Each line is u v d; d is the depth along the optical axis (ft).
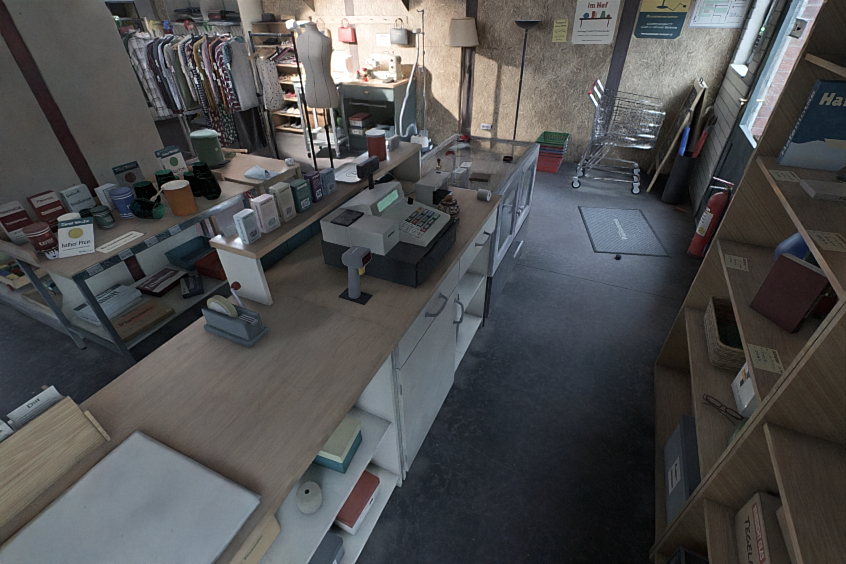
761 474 3.520
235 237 4.205
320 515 3.970
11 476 2.538
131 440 2.989
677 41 13.136
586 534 5.177
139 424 3.156
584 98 15.156
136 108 8.231
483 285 7.733
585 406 6.781
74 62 7.145
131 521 2.522
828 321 2.713
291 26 14.532
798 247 4.646
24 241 6.706
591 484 5.703
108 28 7.480
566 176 15.332
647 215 12.536
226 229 4.199
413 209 5.120
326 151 18.365
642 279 9.749
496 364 7.588
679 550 4.340
